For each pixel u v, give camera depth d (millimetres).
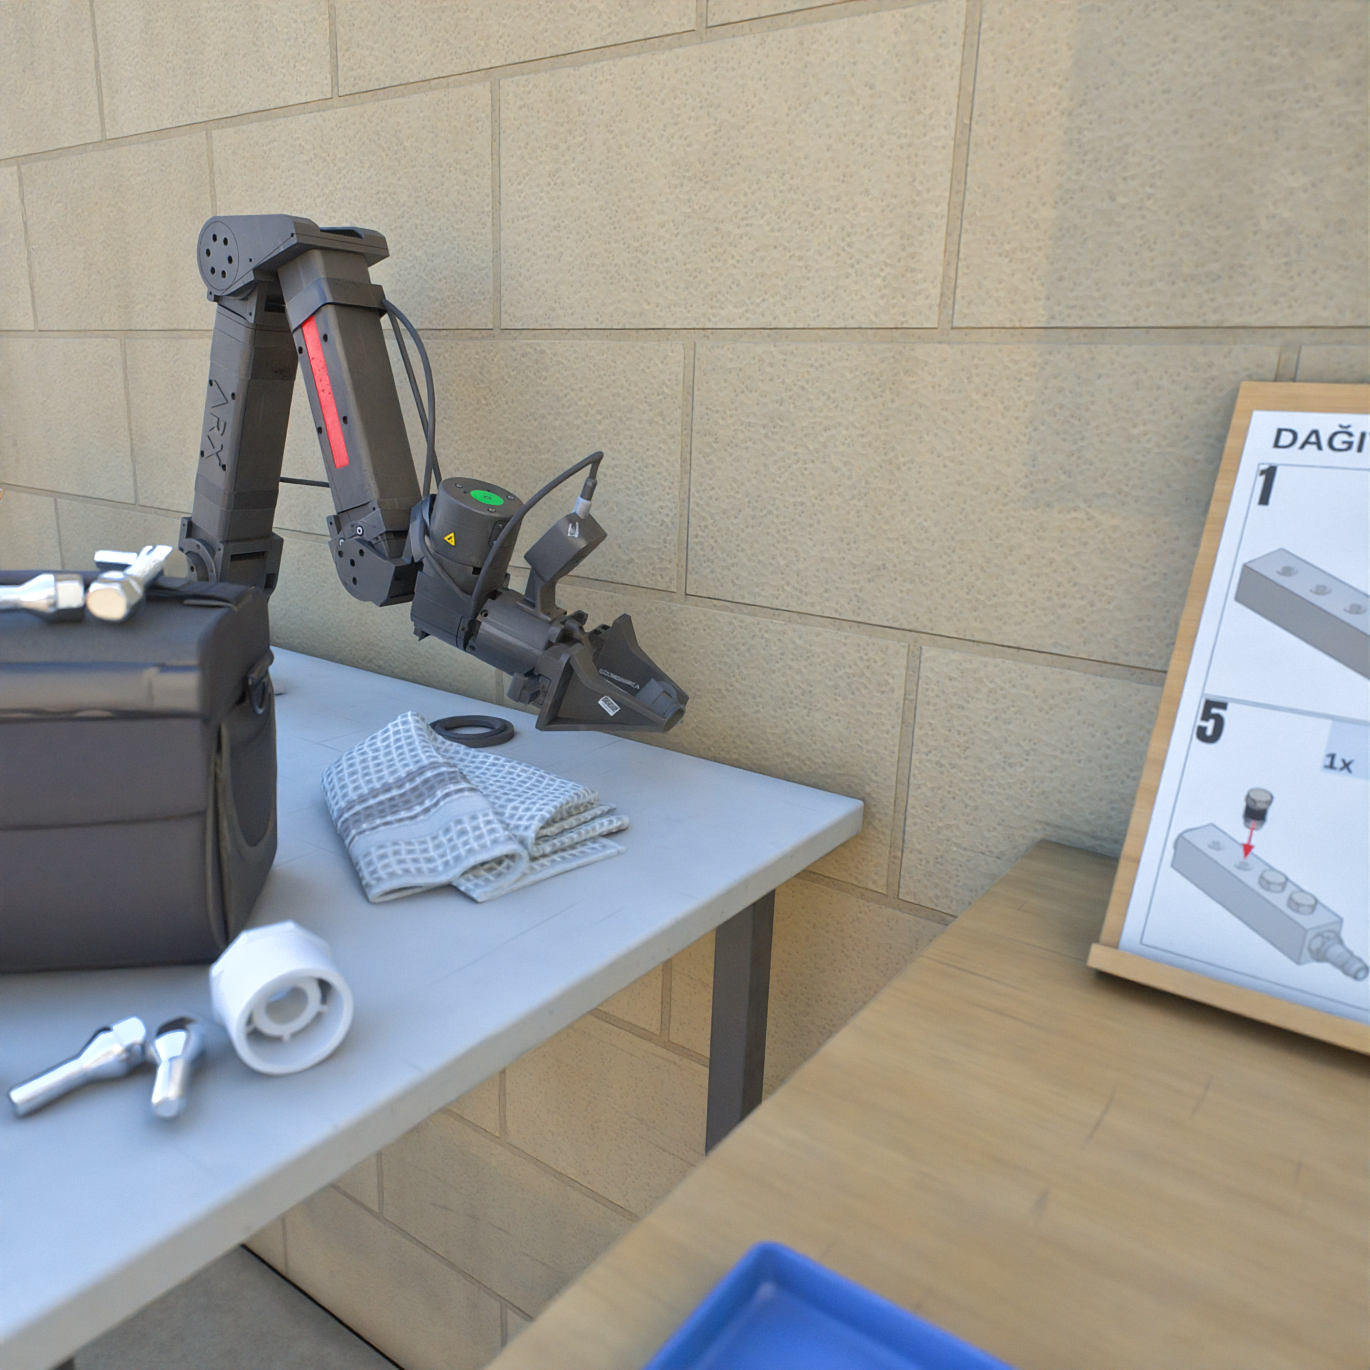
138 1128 419
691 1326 315
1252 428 591
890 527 753
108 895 483
